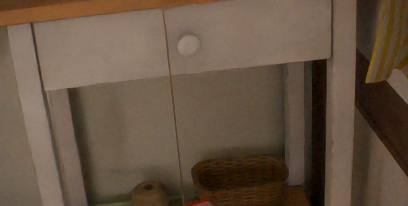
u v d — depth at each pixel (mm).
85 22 1020
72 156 1485
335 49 1094
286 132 1552
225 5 1038
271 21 1059
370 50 1133
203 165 1531
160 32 1043
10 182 1577
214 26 1050
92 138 1556
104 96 1516
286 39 1075
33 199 1605
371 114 1163
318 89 1508
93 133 1551
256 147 1624
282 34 1071
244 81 1546
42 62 1037
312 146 1626
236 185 1560
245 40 1067
